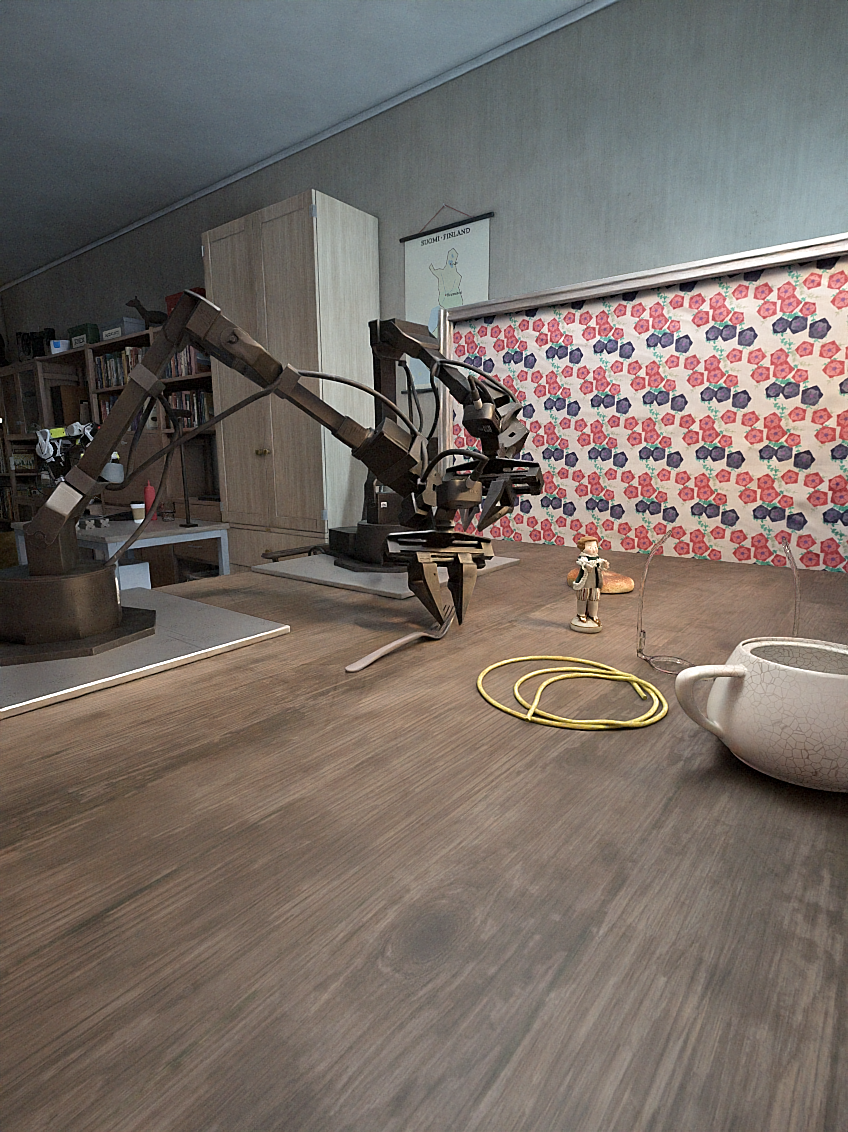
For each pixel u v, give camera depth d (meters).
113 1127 0.199
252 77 2.405
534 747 0.455
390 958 0.265
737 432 1.179
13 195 3.480
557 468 1.426
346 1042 0.227
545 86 2.157
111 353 4.094
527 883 0.311
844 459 1.080
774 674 0.392
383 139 2.619
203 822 0.364
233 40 2.190
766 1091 0.209
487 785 0.403
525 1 2.009
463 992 0.248
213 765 0.431
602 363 1.321
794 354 1.101
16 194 3.467
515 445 0.939
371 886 0.309
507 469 0.894
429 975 0.256
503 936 0.277
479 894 0.303
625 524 1.346
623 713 0.513
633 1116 0.201
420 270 2.605
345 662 0.643
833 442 1.086
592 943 0.273
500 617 0.817
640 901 0.298
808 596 0.926
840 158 1.688
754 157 1.810
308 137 2.862
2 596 0.648
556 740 0.466
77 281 4.499
